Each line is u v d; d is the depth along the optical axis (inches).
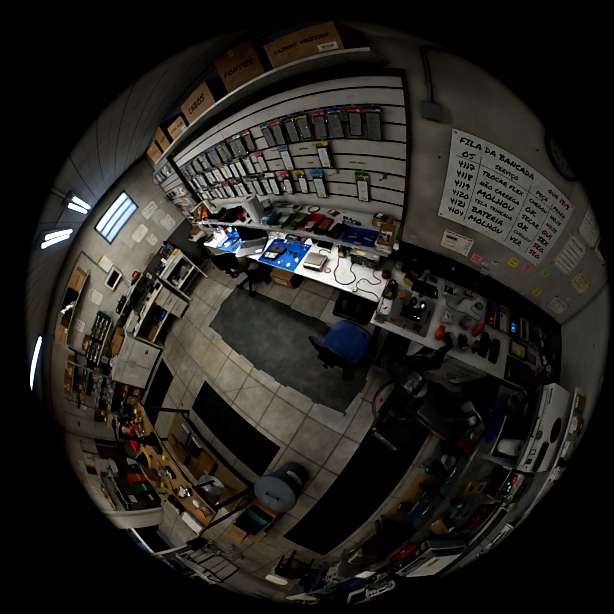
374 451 57.37
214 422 75.81
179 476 33.86
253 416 74.39
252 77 11.19
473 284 41.65
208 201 61.54
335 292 93.38
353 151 29.41
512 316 35.97
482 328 34.70
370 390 69.52
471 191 22.36
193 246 118.29
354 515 43.33
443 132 15.87
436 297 45.66
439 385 24.35
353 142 27.28
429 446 52.02
